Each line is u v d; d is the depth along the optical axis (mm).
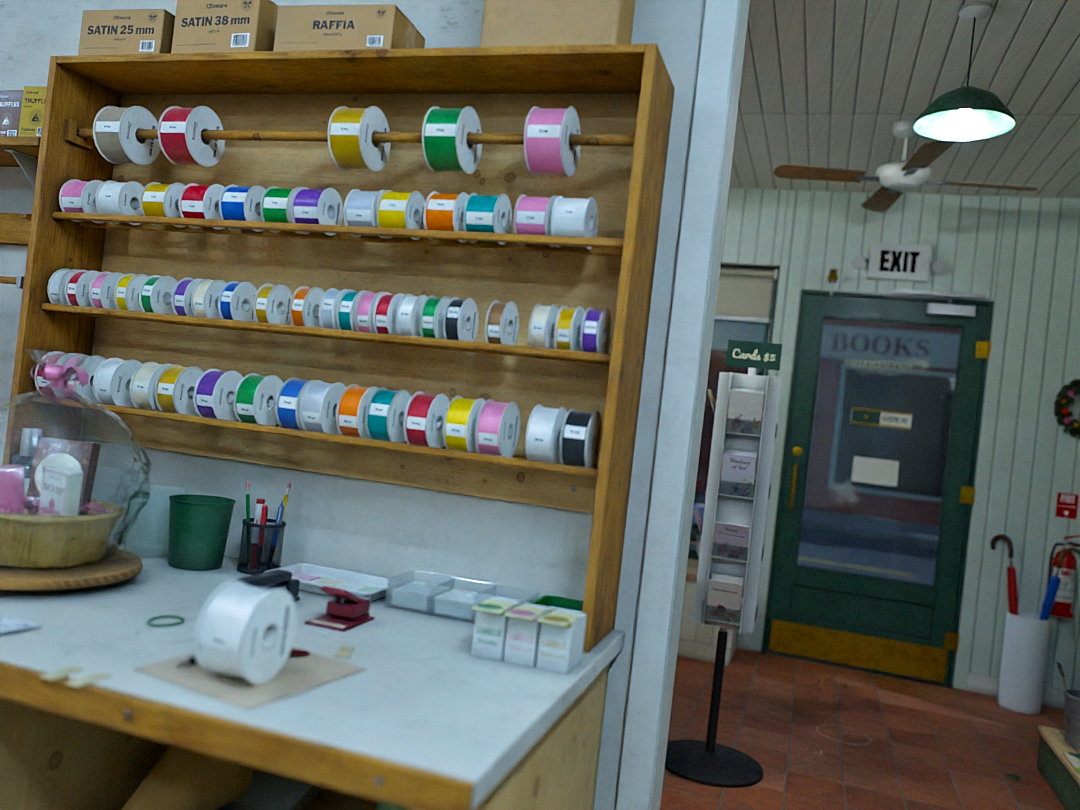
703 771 3145
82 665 1073
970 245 4800
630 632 1556
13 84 2048
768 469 3190
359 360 1724
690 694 4105
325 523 1750
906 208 4906
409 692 1109
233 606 1050
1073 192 4571
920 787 3283
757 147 4422
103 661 1096
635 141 1395
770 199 5134
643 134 1392
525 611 1285
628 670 1554
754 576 3189
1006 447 4705
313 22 1600
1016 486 4683
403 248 1706
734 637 4848
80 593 1399
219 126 1768
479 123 1594
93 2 1986
